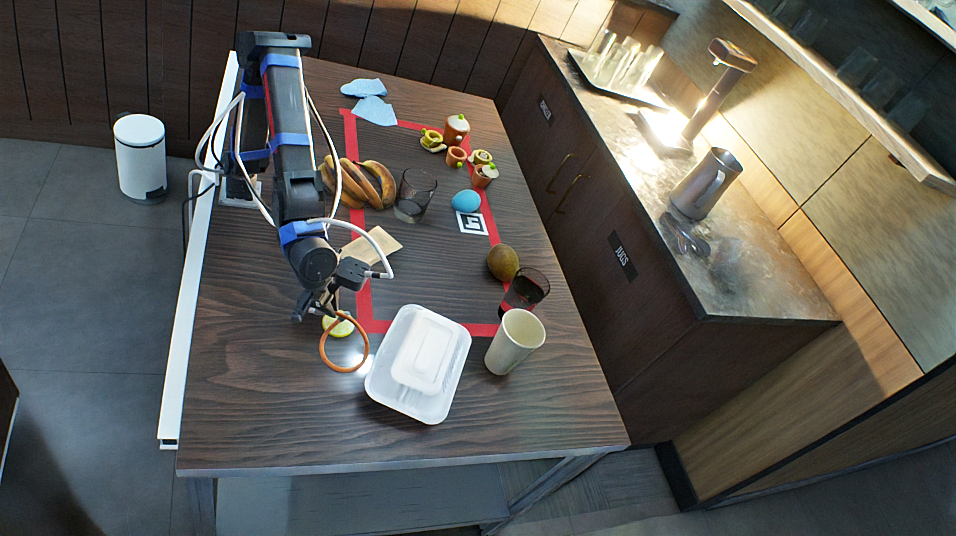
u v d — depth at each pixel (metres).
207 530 0.980
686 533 1.794
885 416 1.451
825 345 1.423
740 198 1.635
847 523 2.113
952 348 1.110
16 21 1.479
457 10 1.854
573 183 1.586
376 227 1.153
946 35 0.957
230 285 0.931
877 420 1.462
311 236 0.771
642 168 1.495
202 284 0.910
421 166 1.388
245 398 0.808
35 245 1.569
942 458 2.747
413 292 1.085
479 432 0.927
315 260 0.758
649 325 1.306
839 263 1.401
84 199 1.757
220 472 0.734
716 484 1.727
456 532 1.511
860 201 1.353
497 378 1.020
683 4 2.012
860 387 1.317
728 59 1.492
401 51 1.932
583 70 1.834
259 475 0.796
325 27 1.795
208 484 0.789
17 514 1.099
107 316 1.524
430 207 1.289
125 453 1.304
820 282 1.452
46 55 1.601
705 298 1.174
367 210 1.197
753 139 1.694
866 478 2.360
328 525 1.185
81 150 1.890
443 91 1.709
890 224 1.273
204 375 0.806
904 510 2.313
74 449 1.255
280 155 0.747
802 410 1.469
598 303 1.498
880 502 2.284
